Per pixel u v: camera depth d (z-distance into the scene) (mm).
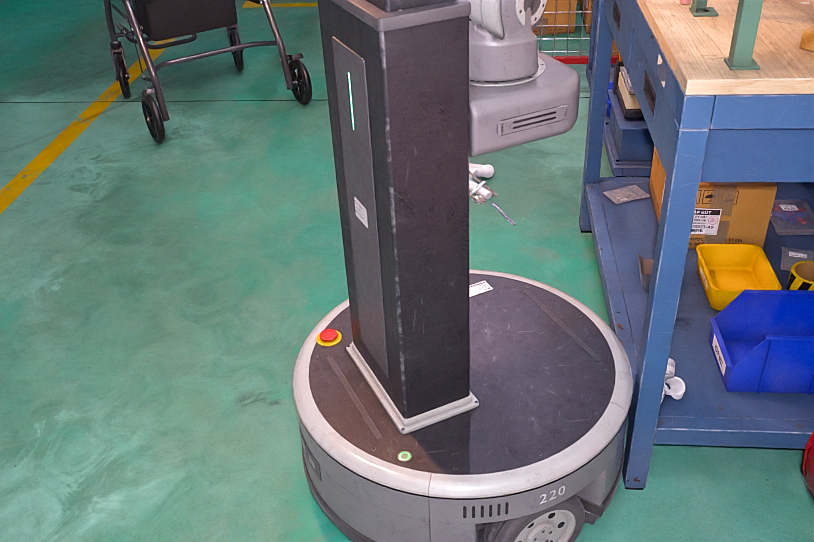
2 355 1924
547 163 2630
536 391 1357
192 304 2063
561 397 1343
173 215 2453
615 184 2161
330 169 2664
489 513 1222
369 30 970
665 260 1218
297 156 2757
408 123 1019
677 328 1644
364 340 1371
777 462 1546
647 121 1353
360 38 1004
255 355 1882
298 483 1555
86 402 1774
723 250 1787
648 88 1385
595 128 2086
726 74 1069
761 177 1176
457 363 1277
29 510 1530
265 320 1993
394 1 947
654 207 2040
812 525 1424
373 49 975
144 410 1744
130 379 1831
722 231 1848
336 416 1329
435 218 1113
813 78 1046
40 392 1808
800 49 1135
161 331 1974
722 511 1457
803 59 1102
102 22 4182
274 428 1682
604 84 2019
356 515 1318
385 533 1296
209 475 1582
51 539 1471
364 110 1057
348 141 1153
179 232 2367
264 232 2345
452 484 1204
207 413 1728
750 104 1072
